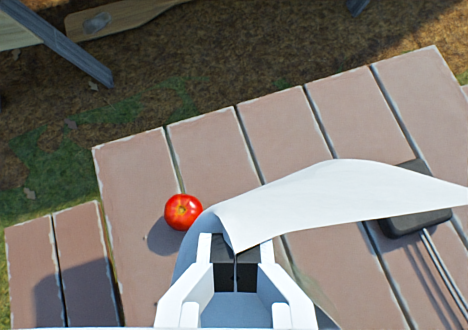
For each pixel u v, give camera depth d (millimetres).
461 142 669
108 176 662
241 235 143
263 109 700
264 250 140
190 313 117
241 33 1654
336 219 157
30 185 1431
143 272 605
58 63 1618
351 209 169
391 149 668
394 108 696
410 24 1650
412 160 621
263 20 1675
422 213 588
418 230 589
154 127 1504
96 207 951
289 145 674
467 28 1631
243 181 653
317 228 622
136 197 647
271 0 1712
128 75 1591
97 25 1656
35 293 884
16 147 1486
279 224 152
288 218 158
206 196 645
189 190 650
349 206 173
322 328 179
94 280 890
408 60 730
